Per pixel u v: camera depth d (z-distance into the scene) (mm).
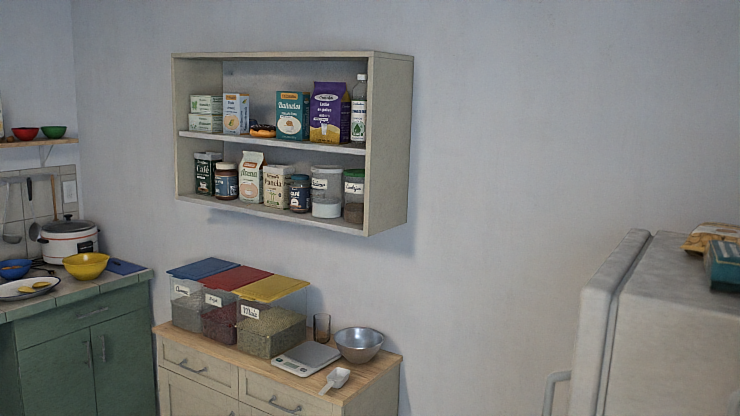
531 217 1744
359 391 1838
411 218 1971
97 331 2574
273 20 2160
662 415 966
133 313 2727
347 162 2068
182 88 2172
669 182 1524
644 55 1509
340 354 2034
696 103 1461
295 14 2100
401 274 2028
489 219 1818
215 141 2349
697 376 927
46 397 2403
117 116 2765
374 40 1941
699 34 1434
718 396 914
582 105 1614
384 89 1739
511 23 1685
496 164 1778
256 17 2202
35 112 2768
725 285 976
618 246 1293
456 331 1944
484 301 1871
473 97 1784
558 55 1628
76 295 2417
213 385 2100
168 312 2786
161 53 2525
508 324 1838
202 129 2155
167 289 2761
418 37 1852
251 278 2161
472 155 1816
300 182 2200
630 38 1521
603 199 1623
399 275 2033
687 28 1446
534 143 1704
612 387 1005
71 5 2835
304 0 2069
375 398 1959
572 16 1591
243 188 2135
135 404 2804
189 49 2426
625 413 999
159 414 2967
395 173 1866
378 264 2074
